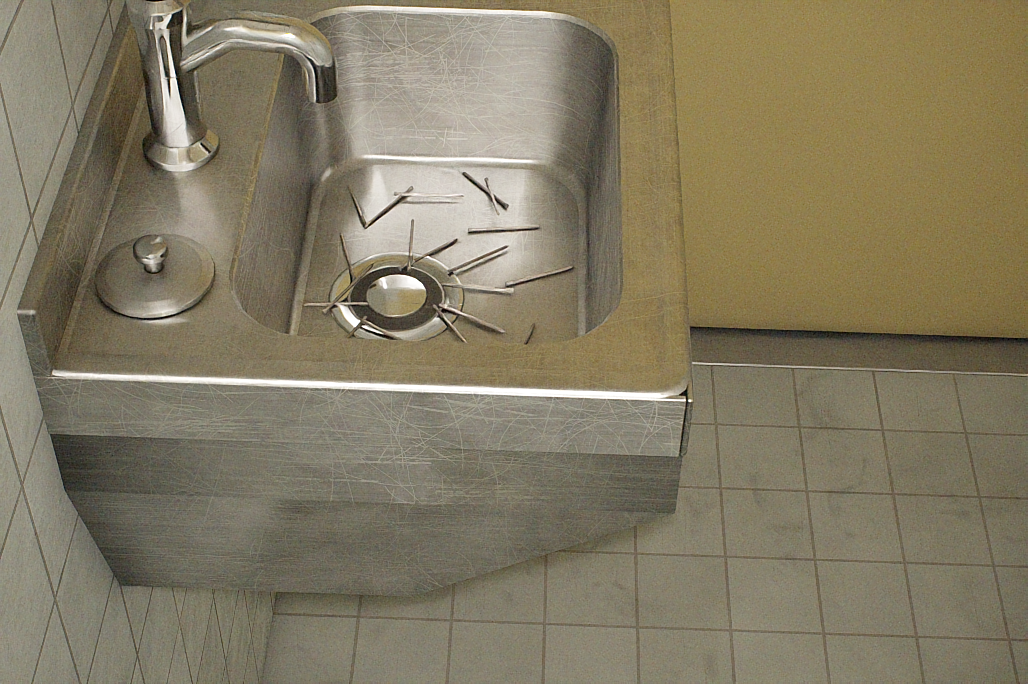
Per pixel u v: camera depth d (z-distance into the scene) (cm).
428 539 102.3
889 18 179.4
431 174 122.4
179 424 92.9
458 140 122.5
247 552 105.4
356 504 97.7
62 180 94.7
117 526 102.2
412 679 175.4
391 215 119.1
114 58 103.1
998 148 191.1
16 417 87.8
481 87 119.6
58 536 96.5
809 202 197.6
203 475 96.2
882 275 205.4
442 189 121.3
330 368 91.0
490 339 110.5
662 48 112.8
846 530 190.6
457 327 111.2
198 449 94.6
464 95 120.1
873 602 183.5
